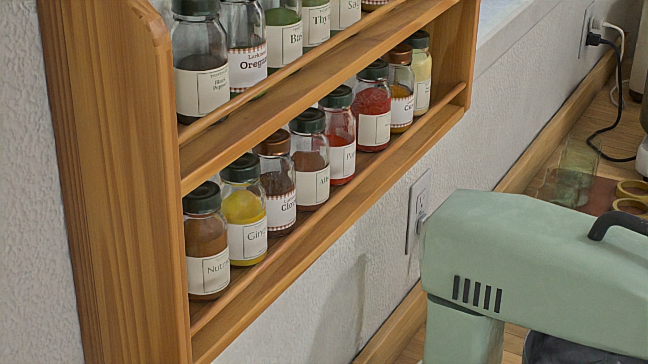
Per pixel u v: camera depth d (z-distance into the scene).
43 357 0.712
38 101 0.640
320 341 1.188
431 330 1.178
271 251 0.808
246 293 0.806
